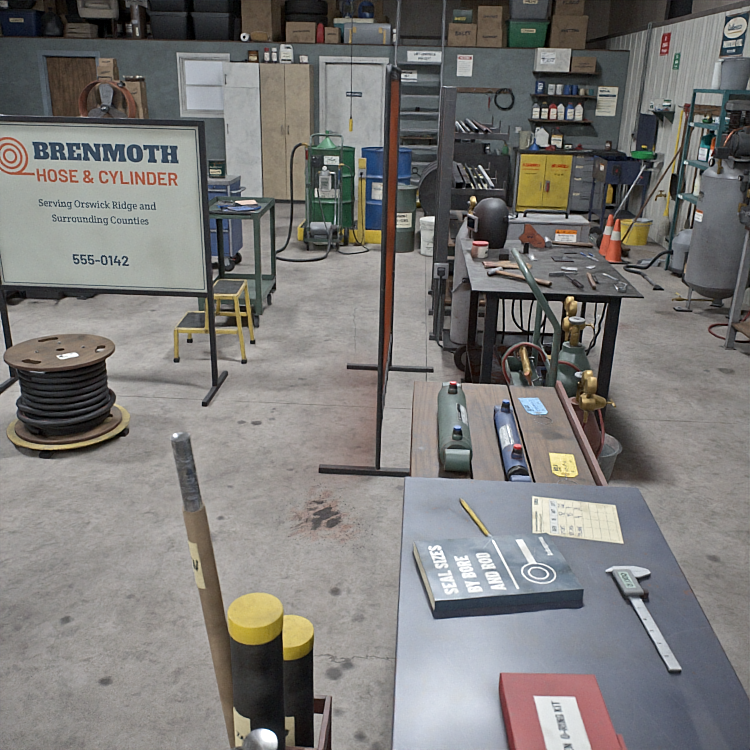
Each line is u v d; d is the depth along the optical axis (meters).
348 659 2.463
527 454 1.919
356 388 4.630
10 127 4.077
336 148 8.746
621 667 1.022
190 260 4.278
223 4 11.059
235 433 4.006
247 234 9.085
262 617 1.036
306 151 8.015
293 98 10.839
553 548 1.246
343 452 3.831
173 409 4.274
